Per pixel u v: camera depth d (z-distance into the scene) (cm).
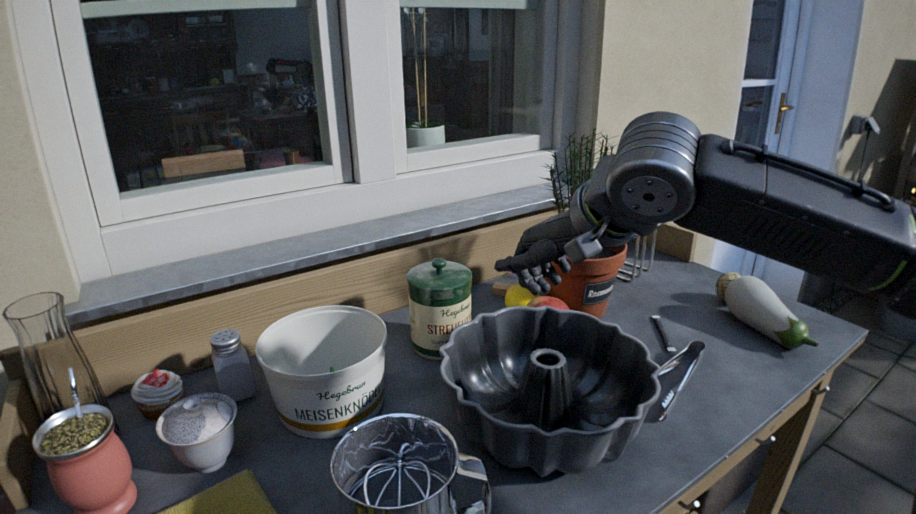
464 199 117.0
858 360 210.8
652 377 58.0
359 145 98.9
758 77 662.4
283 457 59.9
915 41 238.6
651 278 102.6
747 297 82.1
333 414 61.0
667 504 53.1
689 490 55.8
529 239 51.4
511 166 121.5
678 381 71.9
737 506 146.3
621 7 115.3
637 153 37.2
